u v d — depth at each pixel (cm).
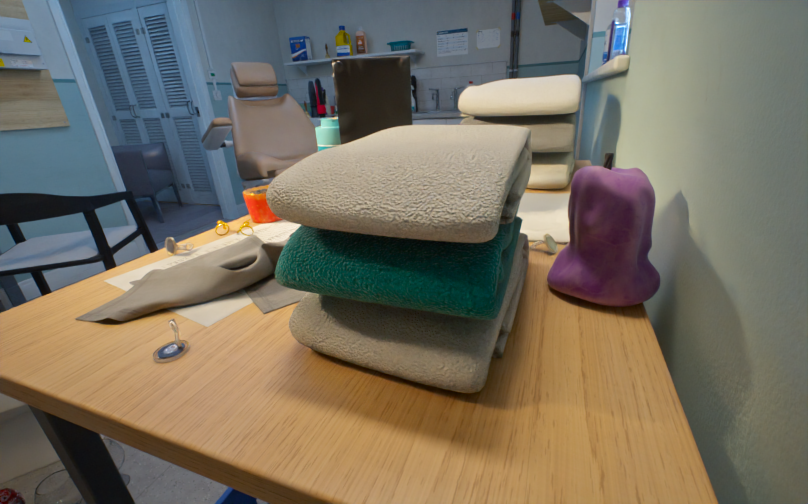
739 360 20.1
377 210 21.1
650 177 42.3
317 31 384.2
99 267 258.3
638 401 22.3
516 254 32.5
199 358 28.3
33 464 114.2
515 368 25.5
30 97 217.1
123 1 359.6
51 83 225.4
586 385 23.7
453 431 21.0
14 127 211.8
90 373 27.4
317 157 26.0
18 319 35.4
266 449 20.5
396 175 22.2
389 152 24.7
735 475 19.4
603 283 31.1
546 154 74.7
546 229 49.2
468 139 28.9
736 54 23.6
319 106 348.4
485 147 24.6
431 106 370.5
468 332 24.0
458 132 31.8
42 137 225.1
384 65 49.1
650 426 20.6
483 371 22.4
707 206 26.0
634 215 29.0
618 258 30.3
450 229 19.4
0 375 27.9
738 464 19.3
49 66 225.4
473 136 29.9
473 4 325.7
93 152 250.5
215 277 36.6
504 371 25.3
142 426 22.5
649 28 49.9
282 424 22.1
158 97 389.2
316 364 27.0
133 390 25.4
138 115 409.7
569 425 20.9
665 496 17.1
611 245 30.6
